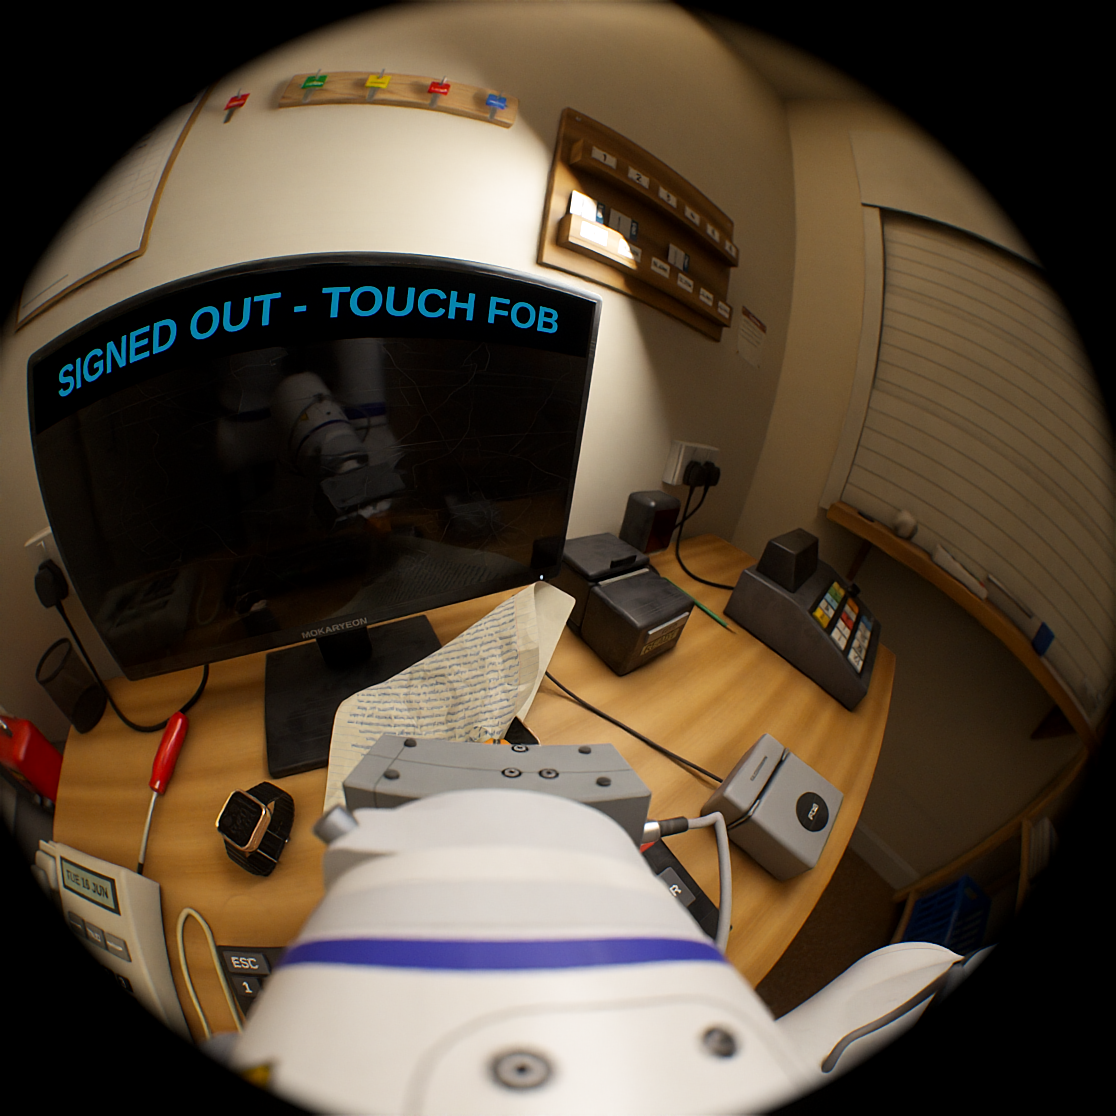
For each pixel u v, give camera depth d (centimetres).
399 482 23.6
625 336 41.8
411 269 15.3
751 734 31.4
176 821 12.1
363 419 19.7
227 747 21.1
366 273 14.0
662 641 39.0
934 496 39.9
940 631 43.6
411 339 18.4
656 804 24.7
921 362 32.5
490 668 28.7
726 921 7.1
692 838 21.5
